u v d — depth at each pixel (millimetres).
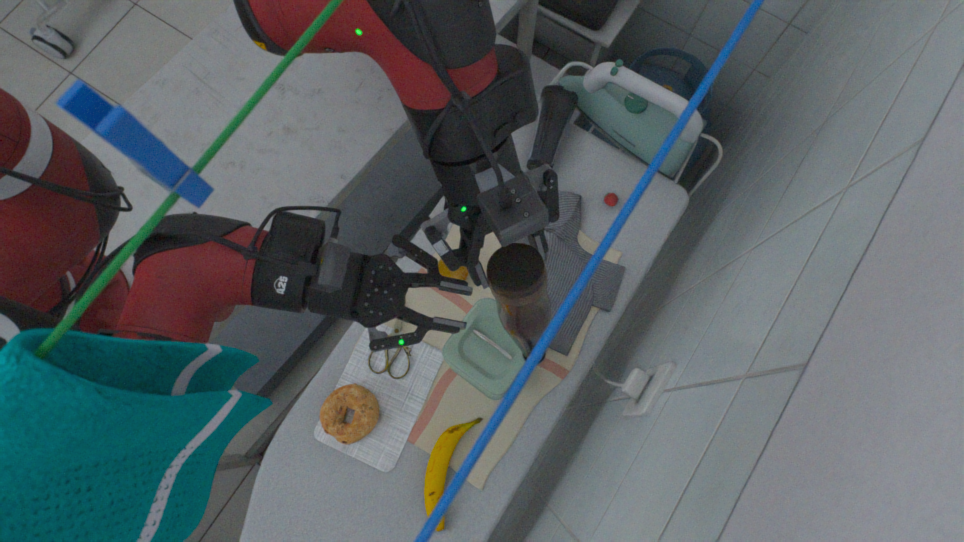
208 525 1788
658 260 1631
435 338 1049
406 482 990
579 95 1149
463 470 215
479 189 528
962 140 412
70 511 272
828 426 355
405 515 977
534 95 510
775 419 419
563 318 229
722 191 1283
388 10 415
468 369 871
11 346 217
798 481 350
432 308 1062
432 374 1031
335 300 659
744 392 501
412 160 1811
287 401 1731
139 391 325
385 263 695
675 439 597
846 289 440
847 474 312
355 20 434
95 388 235
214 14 2222
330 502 982
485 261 1084
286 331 1681
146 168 211
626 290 1072
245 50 1147
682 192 1120
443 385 1029
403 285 693
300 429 1010
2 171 485
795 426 391
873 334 369
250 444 1702
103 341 277
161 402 279
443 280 705
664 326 996
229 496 1808
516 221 471
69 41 2124
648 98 1044
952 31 554
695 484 484
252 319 1688
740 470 424
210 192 252
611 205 1091
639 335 1183
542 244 638
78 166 674
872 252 437
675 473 541
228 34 1155
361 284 684
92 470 271
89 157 703
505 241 481
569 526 799
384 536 970
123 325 611
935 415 277
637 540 532
